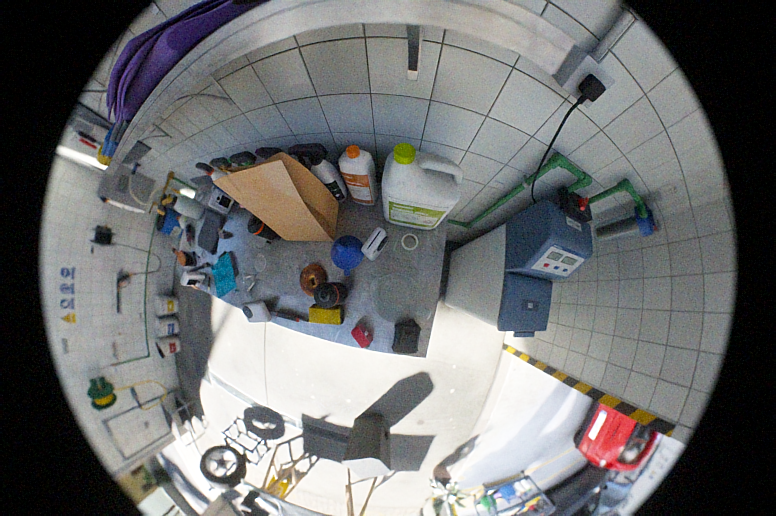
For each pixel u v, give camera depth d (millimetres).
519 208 672
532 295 610
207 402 1188
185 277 428
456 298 1158
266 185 277
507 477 1028
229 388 1279
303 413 1266
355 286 547
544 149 312
